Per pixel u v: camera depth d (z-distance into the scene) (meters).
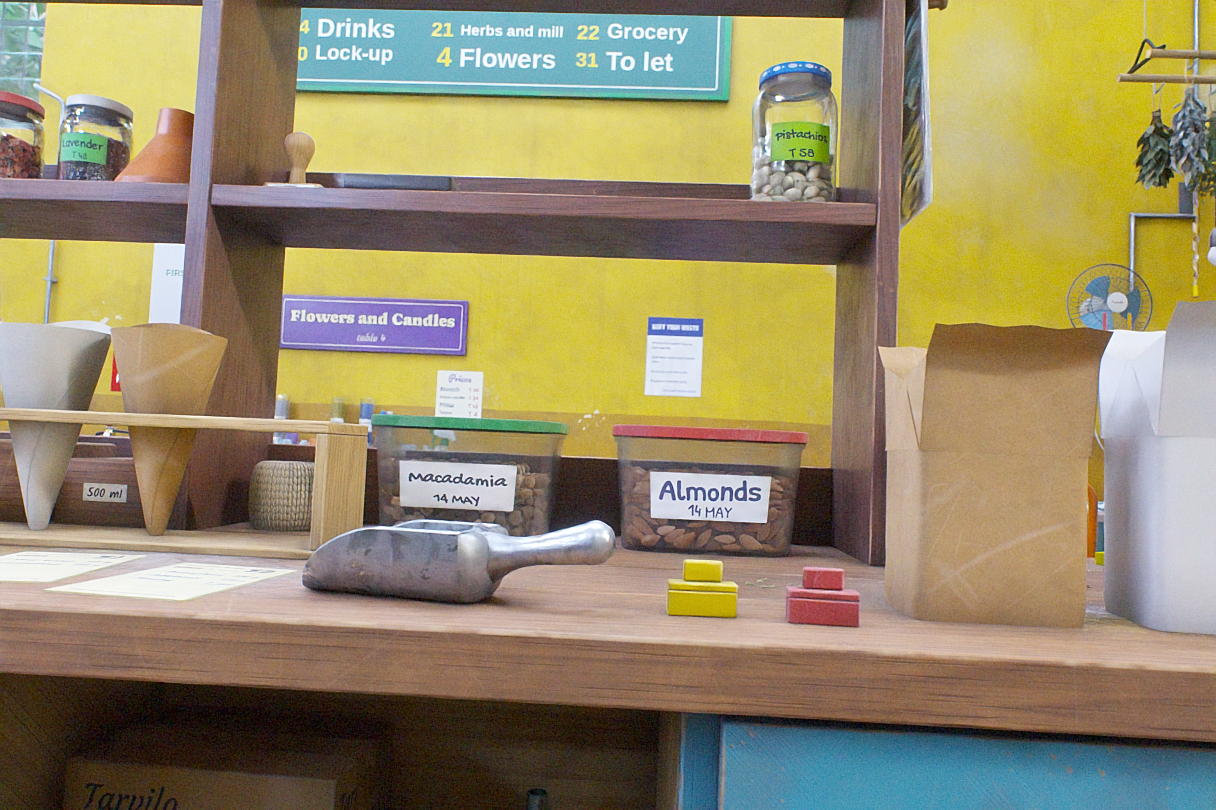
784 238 0.886
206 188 0.850
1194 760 0.441
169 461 0.722
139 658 0.458
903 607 0.552
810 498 0.973
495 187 1.011
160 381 0.707
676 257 0.992
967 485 0.532
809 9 0.998
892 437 0.586
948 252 3.638
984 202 3.644
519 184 1.009
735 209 0.829
